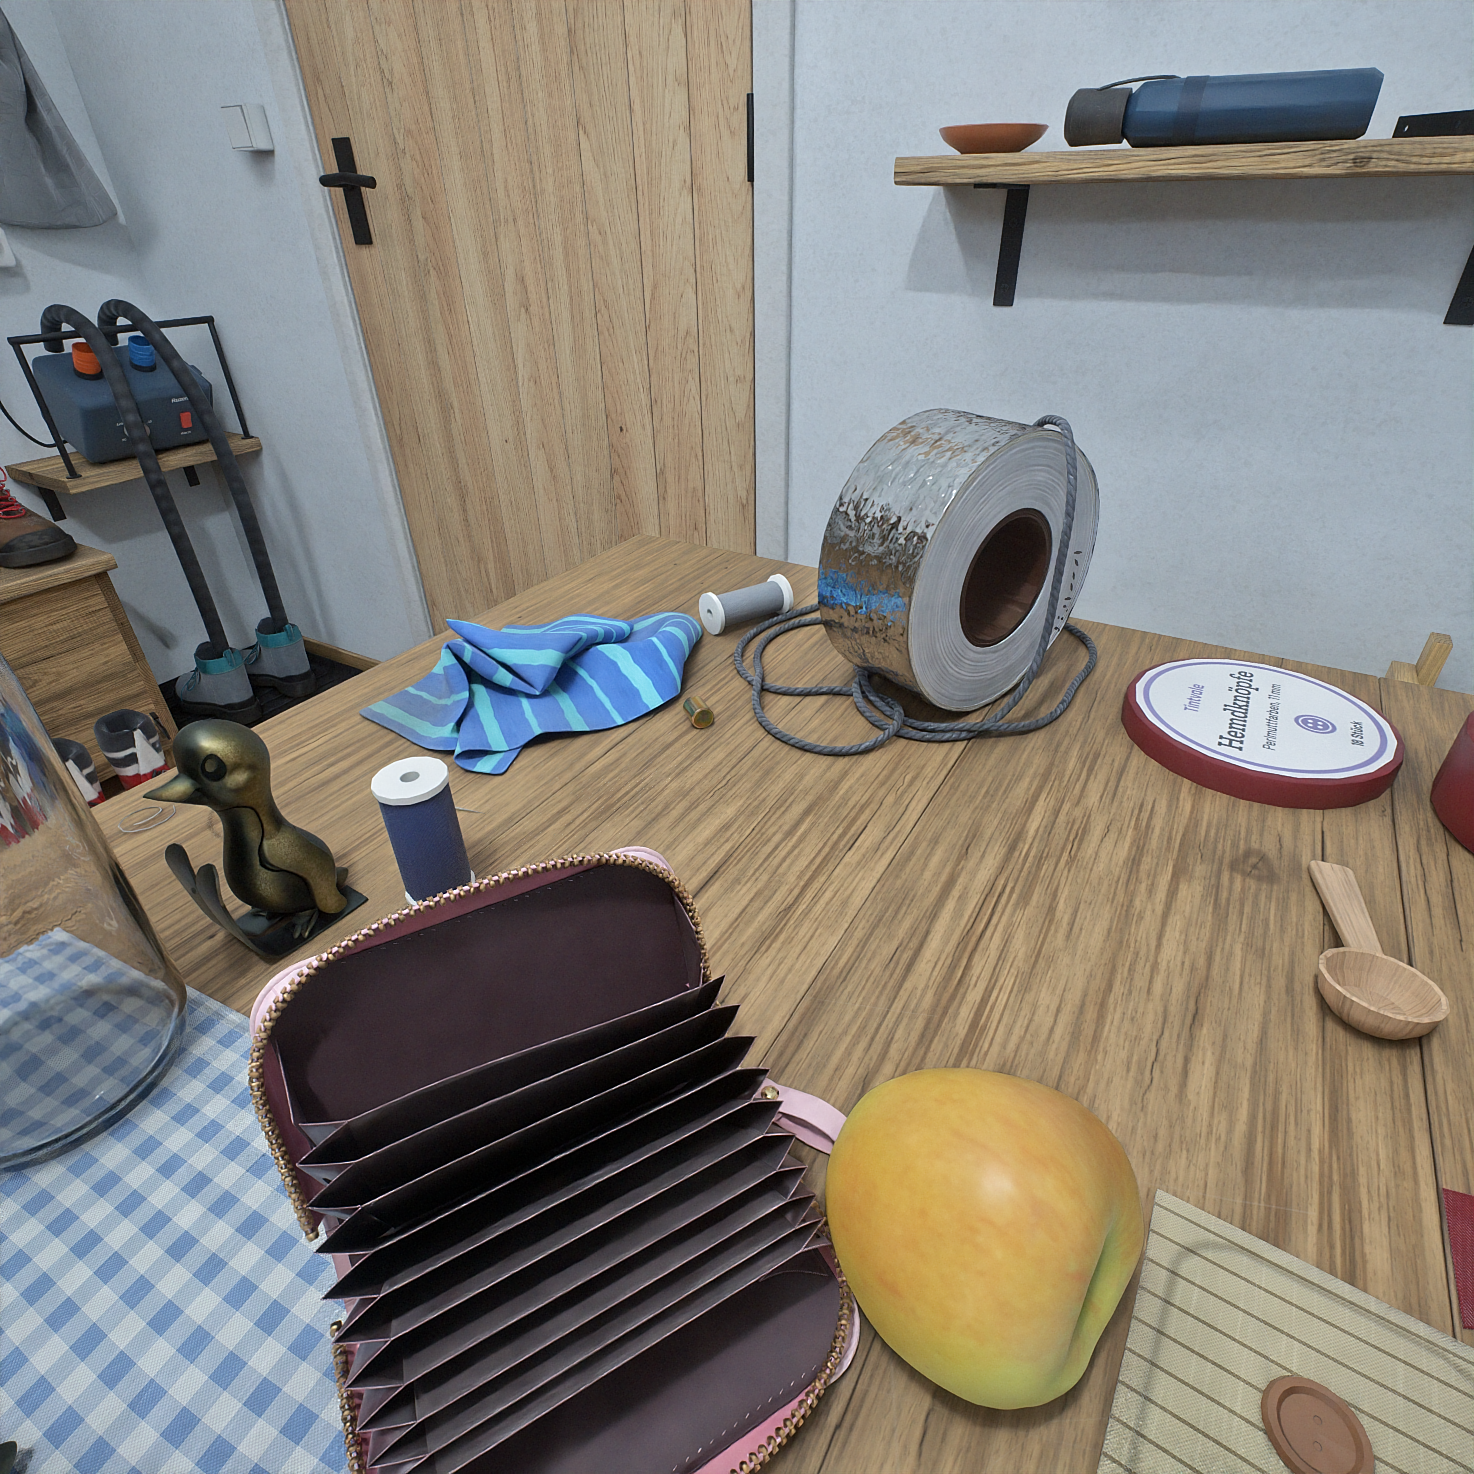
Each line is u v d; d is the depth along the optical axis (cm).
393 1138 18.4
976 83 90.3
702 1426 18.5
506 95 118.1
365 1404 15.7
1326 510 92.7
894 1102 19.0
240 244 159.0
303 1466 18.2
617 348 128.6
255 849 29.5
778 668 49.4
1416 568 91.1
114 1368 19.8
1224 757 38.5
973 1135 17.2
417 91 124.9
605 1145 21.4
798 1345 19.8
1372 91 67.3
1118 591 108.1
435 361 148.5
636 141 112.0
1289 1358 19.6
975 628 44.1
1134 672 48.5
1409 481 87.9
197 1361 19.9
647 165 112.8
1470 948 30.5
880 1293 17.3
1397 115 75.9
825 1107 24.3
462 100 121.9
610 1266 17.0
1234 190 83.9
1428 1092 25.6
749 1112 20.5
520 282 131.7
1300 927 31.4
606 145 114.3
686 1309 17.8
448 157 127.6
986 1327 15.8
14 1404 19.2
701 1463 17.8
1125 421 98.5
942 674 41.5
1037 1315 15.7
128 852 35.9
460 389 148.7
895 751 41.8
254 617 218.4
